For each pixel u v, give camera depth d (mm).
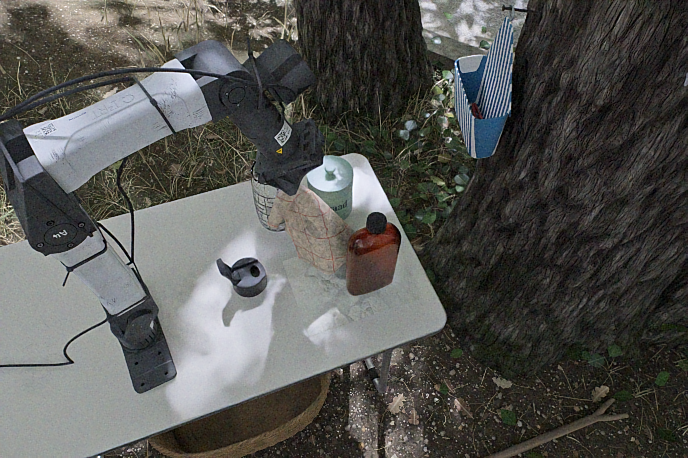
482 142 1056
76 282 960
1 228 1667
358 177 1111
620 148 908
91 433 815
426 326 924
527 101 1014
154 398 846
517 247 1259
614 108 858
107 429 819
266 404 1499
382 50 1866
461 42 2345
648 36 747
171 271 976
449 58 2285
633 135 877
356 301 947
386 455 1442
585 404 1525
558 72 905
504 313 1451
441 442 1463
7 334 903
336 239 892
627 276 1248
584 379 1568
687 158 910
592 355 1591
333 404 1517
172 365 865
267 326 919
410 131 2052
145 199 1749
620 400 1425
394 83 1989
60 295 945
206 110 587
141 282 820
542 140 1028
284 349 896
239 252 1002
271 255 1000
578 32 834
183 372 870
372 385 1550
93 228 610
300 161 706
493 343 1539
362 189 1093
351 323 925
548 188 1064
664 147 873
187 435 1448
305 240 924
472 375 1569
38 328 909
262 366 878
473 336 1582
